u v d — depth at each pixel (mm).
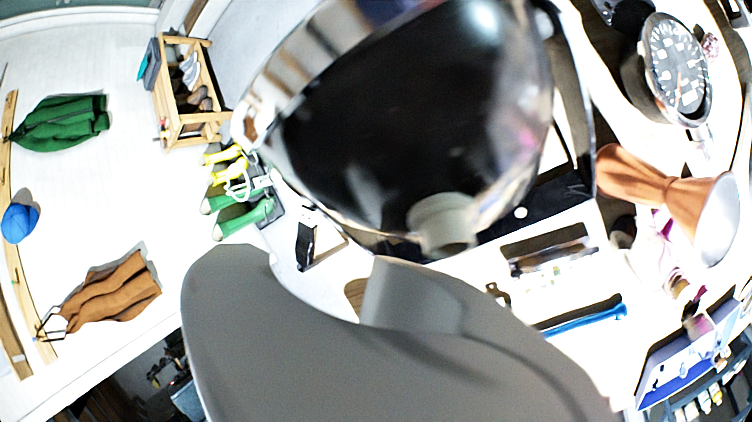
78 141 587
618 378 156
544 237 174
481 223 94
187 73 1175
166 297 896
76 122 545
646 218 121
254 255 71
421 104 53
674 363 100
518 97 56
